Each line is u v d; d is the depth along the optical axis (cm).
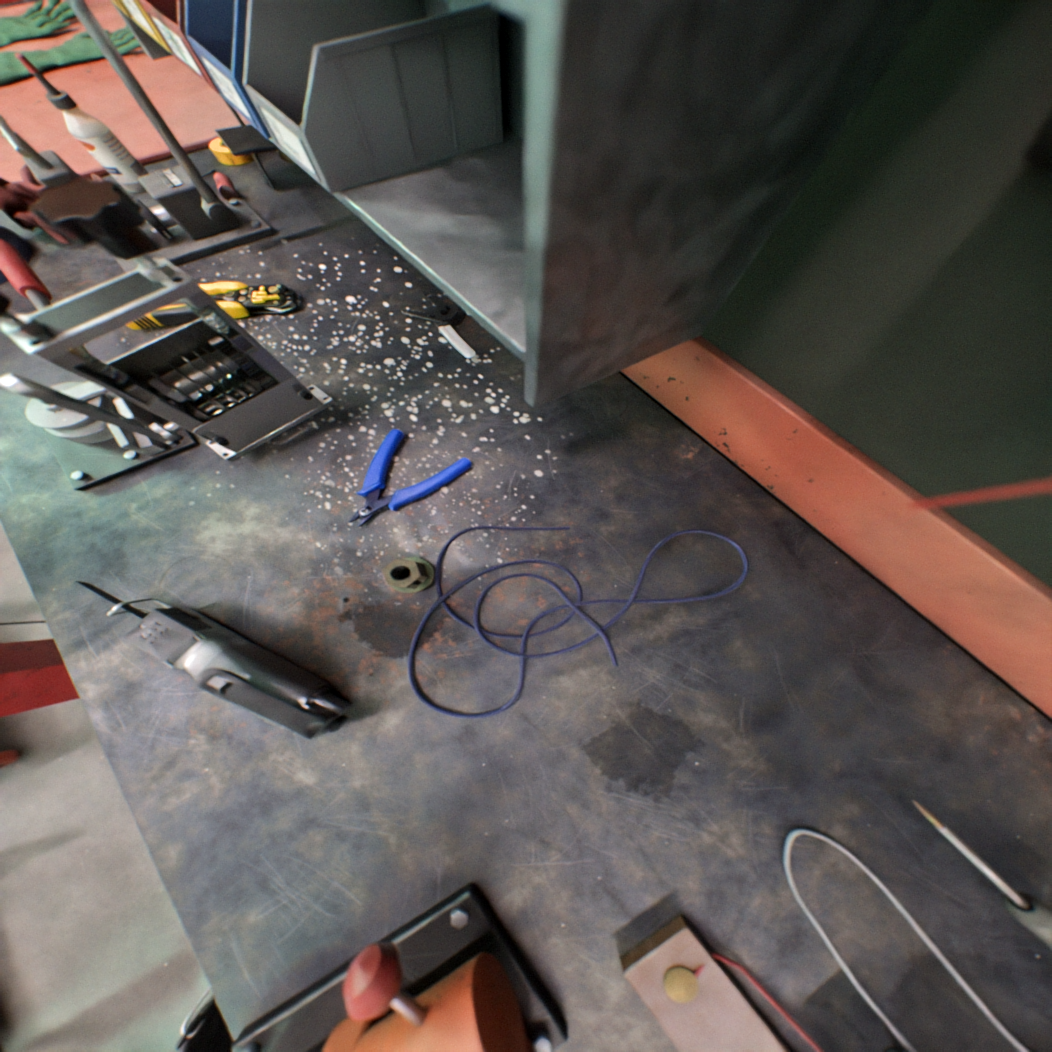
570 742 29.7
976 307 18.1
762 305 25.9
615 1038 24.0
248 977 25.0
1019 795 28.4
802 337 25.3
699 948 24.6
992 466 22.1
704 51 11.5
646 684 31.1
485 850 27.3
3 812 101.2
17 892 95.4
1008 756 29.3
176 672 31.5
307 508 36.6
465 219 27.6
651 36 10.5
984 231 16.4
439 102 26.8
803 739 29.7
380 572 34.4
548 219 14.3
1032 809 28.1
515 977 24.1
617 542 35.4
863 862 27.1
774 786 28.7
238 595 33.7
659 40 10.7
